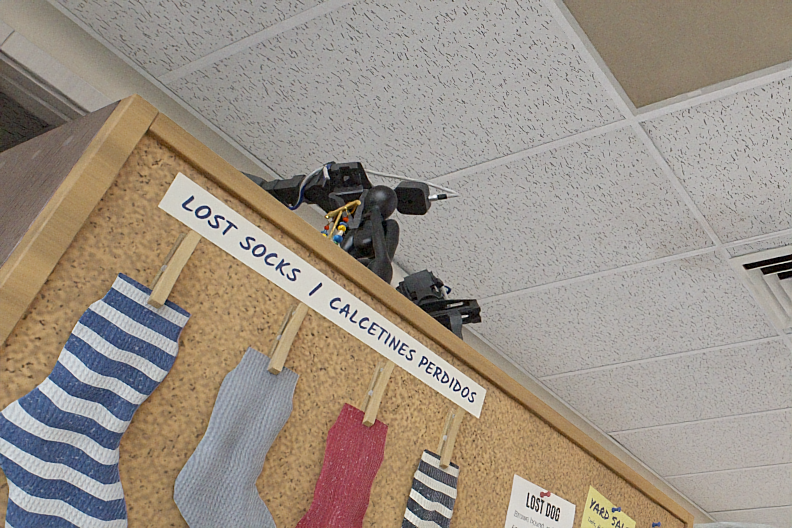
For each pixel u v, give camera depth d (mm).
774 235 2639
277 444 732
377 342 858
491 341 3375
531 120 2286
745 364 3386
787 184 2434
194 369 674
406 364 890
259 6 2020
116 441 598
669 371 3484
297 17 2035
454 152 2421
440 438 919
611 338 3277
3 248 590
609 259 2824
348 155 2466
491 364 1012
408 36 2066
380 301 869
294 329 752
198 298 687
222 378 695
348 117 2326
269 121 2364
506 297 3070
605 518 1201
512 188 2539
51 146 679
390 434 854
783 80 2106
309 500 752
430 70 2156
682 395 3664
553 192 2542
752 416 3805
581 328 3225
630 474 1276
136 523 613
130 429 620
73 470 568
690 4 1929
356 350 832
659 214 2597
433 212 2670
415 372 901
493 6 1972
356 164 1152
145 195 661
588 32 2018
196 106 2333
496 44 2068
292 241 783
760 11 1932
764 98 2162
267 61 2170
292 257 779
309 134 2398
